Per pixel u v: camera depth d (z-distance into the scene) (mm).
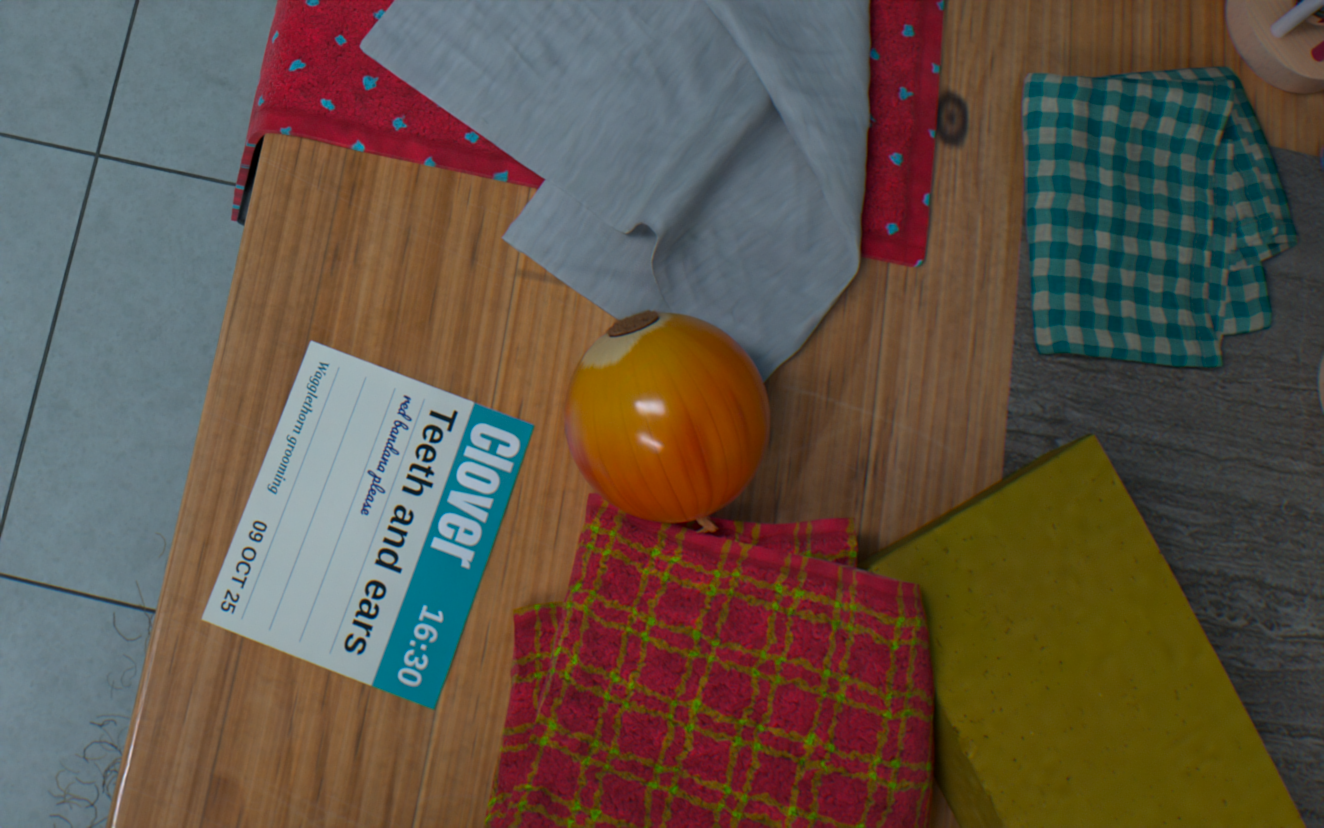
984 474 728
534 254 766
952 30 806
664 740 669
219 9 1794
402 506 727
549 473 732
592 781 661
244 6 1795
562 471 733
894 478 729
